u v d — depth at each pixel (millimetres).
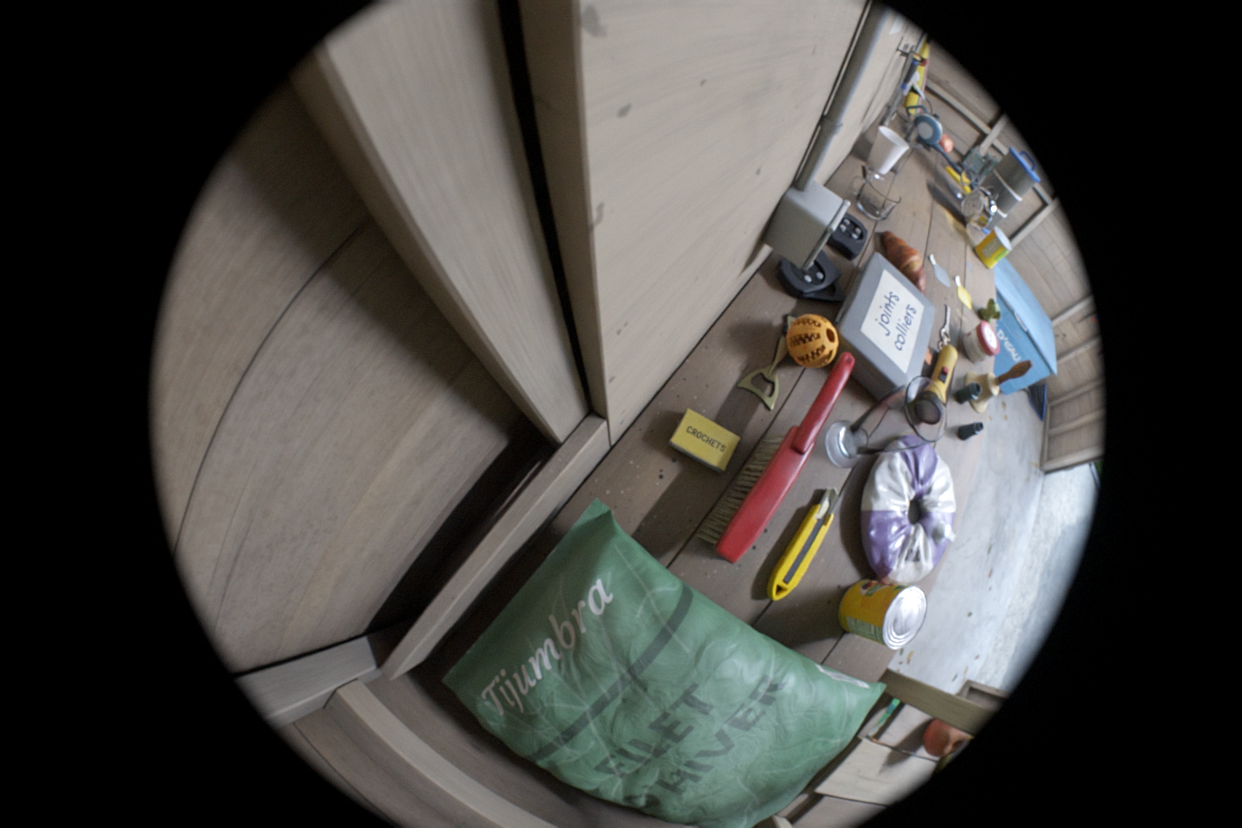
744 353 467
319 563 163
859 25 114
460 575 273
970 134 843
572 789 273
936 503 380
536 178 148
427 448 222
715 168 140
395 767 148
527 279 124
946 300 522
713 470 424
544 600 311
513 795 214
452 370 197
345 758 126
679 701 225
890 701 301
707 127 106
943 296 524
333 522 163
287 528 125
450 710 302
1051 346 974
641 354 260
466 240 87
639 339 230
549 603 302
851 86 168
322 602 181
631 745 214
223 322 57
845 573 386
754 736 219
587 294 142
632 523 405
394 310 131
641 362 277
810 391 454
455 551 399
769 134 158
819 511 400
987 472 1276
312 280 86
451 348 184
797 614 372
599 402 284
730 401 448
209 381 59
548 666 257
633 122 77
